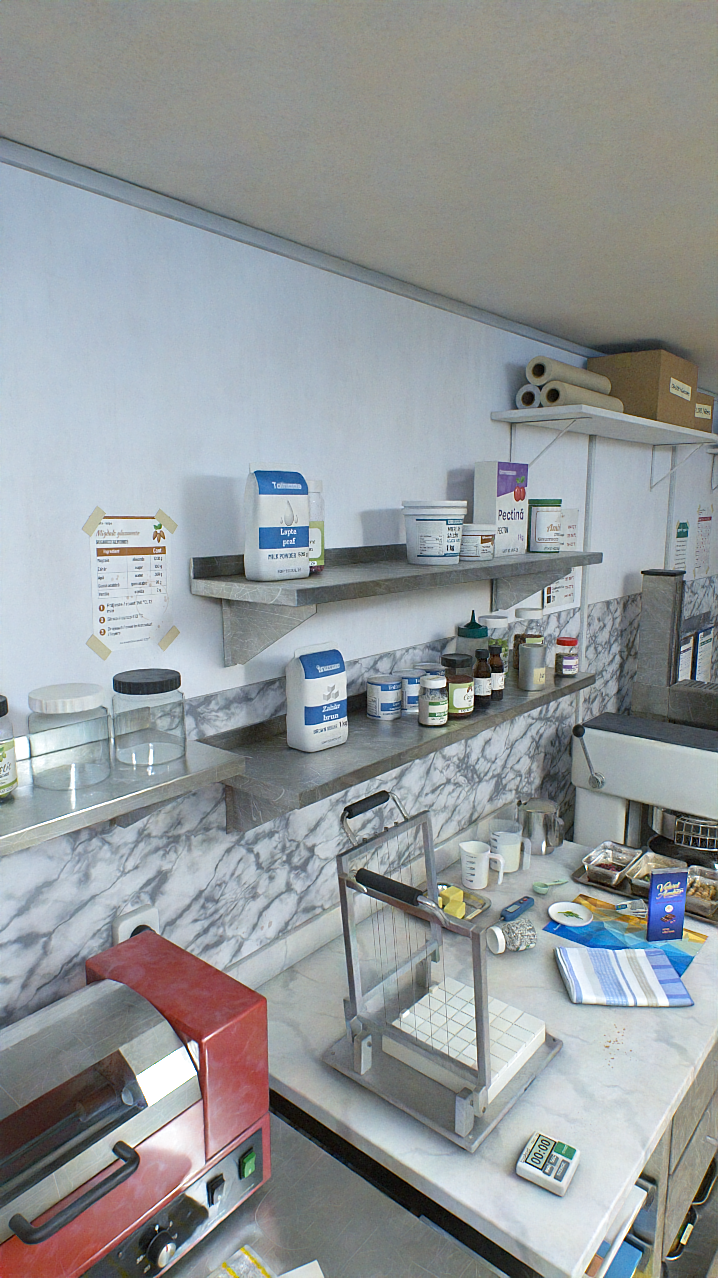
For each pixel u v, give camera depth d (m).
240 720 1.447
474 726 1.599
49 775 1.056
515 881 1.968
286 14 0.749
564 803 2.629
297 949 1.615
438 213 1.264
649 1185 1.305
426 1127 1.193
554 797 2.562
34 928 1.172
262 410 1.406
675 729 2.252
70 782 1.030
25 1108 1.068
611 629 2.774
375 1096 1.255
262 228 1.333
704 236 1.373
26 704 1.125
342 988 1.534
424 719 1.571
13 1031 0.969
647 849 2.402
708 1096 1.505
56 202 1.076
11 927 1.144
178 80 0.866
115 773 1.064
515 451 2.117
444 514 1.555
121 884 1.284
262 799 1.393
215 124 0.967
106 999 1.019
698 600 3.521
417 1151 1.149
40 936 1.181
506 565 1.626
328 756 1.384
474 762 2.132
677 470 3.121
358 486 1.633
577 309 1.891
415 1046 1.208
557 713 2.506
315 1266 0.969
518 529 1.896
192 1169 0.966
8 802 0.961
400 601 1.791
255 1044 1.029
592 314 1.941
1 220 1.023
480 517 1.823
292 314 1.436
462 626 1.851
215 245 1.287
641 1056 1.346
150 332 1.212
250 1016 1.015
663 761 2.155
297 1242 1.007
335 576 1.345
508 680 1.977
